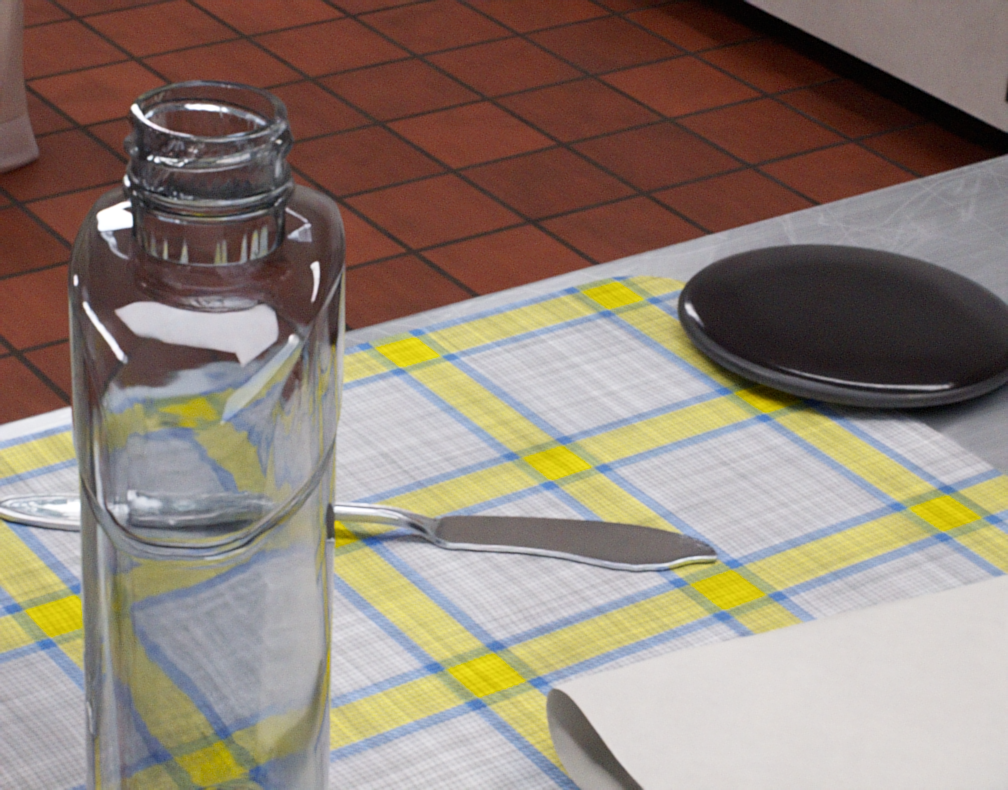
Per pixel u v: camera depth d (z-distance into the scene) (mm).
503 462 743
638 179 3134
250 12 3525
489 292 2870
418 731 635
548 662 661
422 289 2869
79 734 628
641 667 623
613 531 711
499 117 3269
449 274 2902
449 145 3192
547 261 2940
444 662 659
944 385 776
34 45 3395
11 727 629
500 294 832
